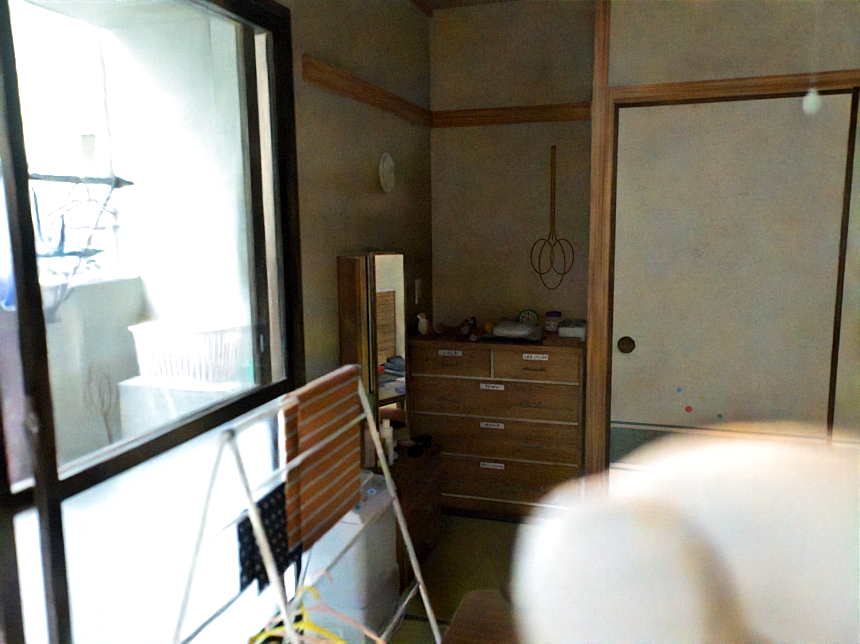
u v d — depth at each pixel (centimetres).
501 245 353.9
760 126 270.4
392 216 309.2
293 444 169.8
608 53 279.3
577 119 332.3
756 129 270.9
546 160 341.2
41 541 141.5
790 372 279.8
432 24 348.2
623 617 30.5
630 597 30.5
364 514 214.7
